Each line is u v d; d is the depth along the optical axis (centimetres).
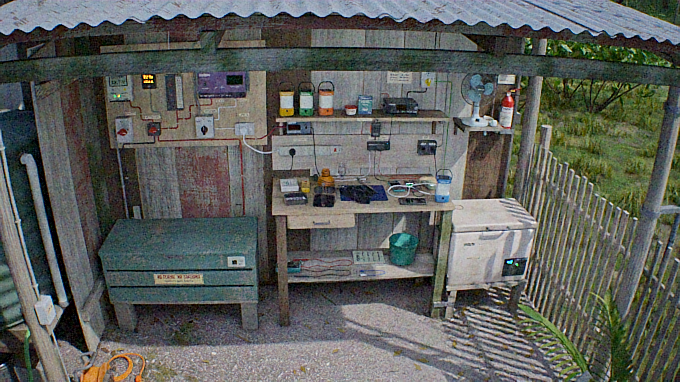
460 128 343.2
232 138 339.1
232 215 363.4
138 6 172.9
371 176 359.6
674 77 191.2
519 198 374.2
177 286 317.0
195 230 331.4
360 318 353.1
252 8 162.8
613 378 223.2
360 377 298.3
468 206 355.4
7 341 235.9
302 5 167.4
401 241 369.9
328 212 308.9
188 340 322.6
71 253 275.6
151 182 346.4
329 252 370.8
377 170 363.2
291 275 340.9
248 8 166.5
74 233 281.8
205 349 315.6
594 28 168.6
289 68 173.1
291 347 322.2
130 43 308.4
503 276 347.5
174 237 321.4
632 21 199.1
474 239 332.9
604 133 806.7
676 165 667.0
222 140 338.8
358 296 377.9
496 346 324.9
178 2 173.7
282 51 170.5
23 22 155.5
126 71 166.1
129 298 314.7
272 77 329.0
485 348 323.3
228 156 346.1
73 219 281.2
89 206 308.3
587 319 291.0
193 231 330.0
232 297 322.7
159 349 311.9
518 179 369.9
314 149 343.5
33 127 255.5
